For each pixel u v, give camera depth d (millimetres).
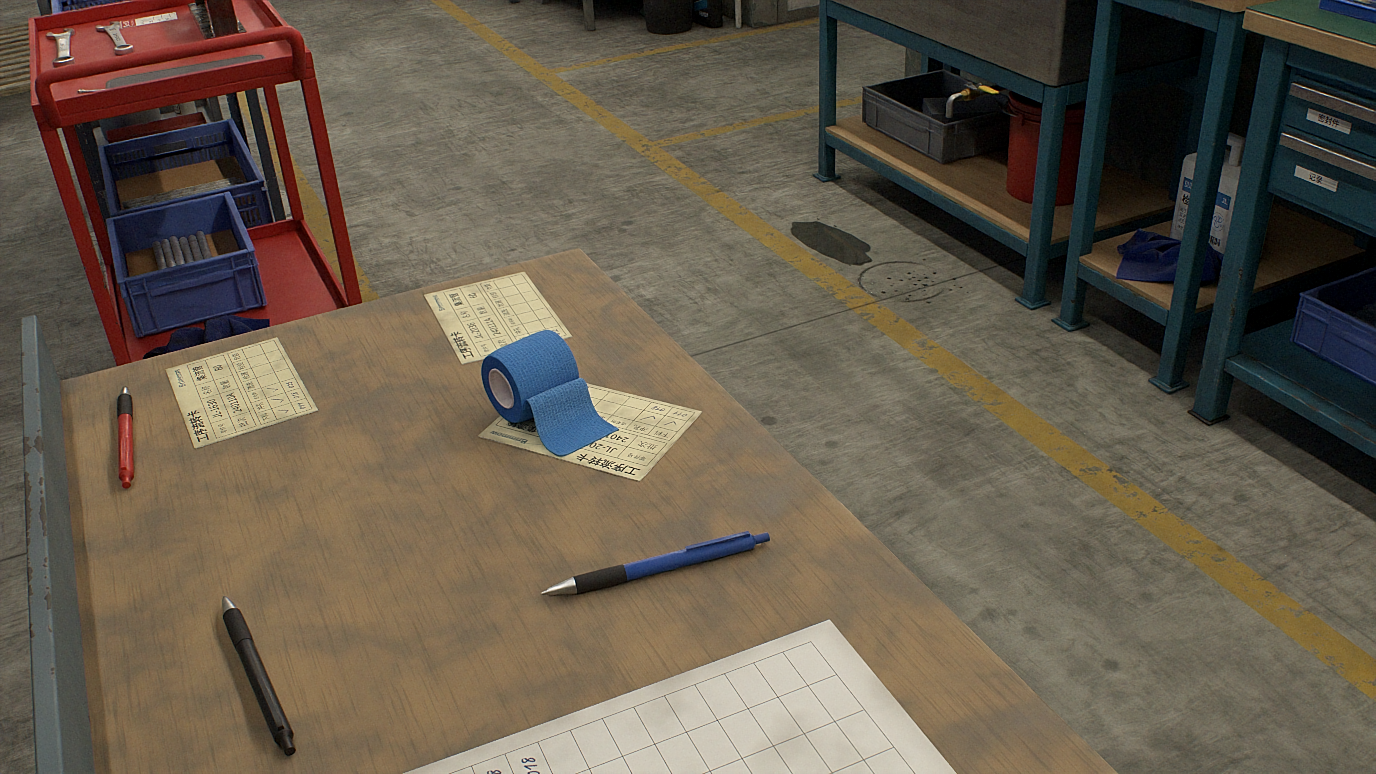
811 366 2782
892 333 2892
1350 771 1730
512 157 4013
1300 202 2169
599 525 751
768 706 608
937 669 633
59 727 547
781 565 711
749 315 3003
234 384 919
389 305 1018
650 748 589
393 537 751
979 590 2112
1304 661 1921
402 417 868
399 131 4295
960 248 3265
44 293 3326
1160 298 2580
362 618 689
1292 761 1753
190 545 753
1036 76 2704
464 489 790
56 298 3294
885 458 2462
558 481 793
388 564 729
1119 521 2251
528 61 4937
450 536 749
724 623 671
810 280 3148
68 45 2485
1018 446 2473
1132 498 2307
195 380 927
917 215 3460
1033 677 1930
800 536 732
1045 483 2363
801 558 715
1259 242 2299
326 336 978
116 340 2327
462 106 4492
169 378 932
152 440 859
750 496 769
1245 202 2259
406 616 689
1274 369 2376
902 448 2488
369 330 983
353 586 713
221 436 857
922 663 637
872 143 3488
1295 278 2650
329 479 807
